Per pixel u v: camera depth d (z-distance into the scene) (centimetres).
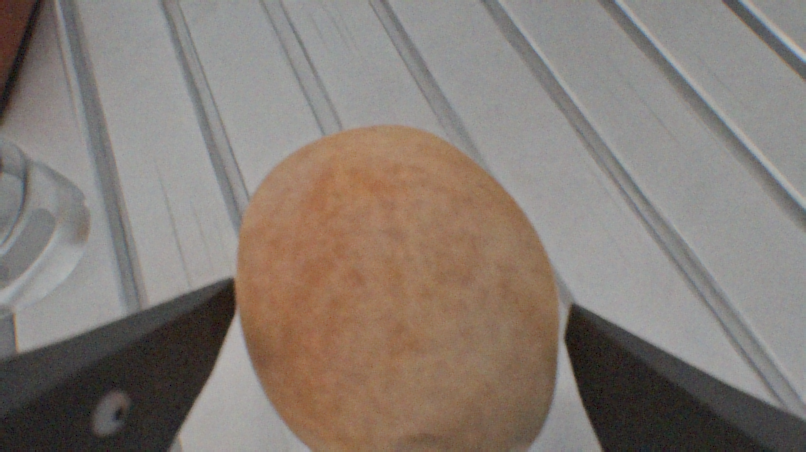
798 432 6.1
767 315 16.8
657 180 19.1
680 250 18.4
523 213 10.0
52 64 23.5
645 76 21.1
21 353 6.4
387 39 22.9
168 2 26.5
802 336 16.5
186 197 20.1
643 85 21.0
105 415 6.5
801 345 16.4
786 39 21.5
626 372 8.3
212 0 24.6
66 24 25.0
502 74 21.7
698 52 21.5
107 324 7.5
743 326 16.9
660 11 22.5
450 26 23.0
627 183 19.8
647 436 7.8
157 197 20.2
